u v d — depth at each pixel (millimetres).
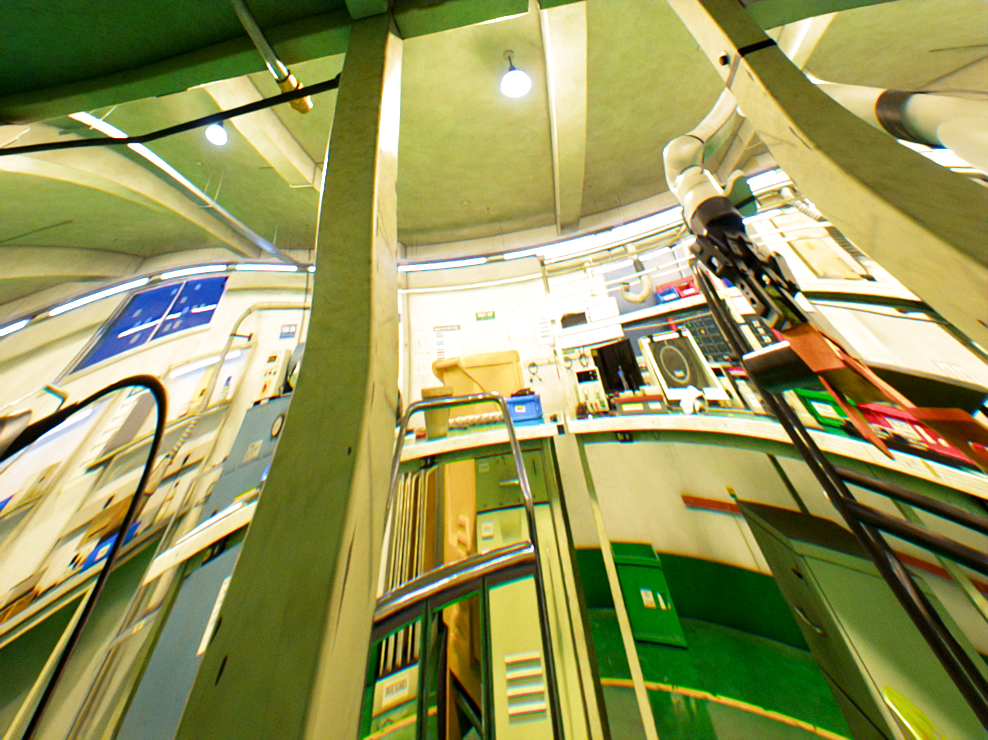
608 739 1917
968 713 1551
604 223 5568
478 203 5035
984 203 146
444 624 3222
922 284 149
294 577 111
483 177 4597
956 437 255
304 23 386
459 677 2426
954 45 4038
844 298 2370
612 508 3313
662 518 3271
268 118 3468
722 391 1936
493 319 4684
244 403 4358
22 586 3890
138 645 3692
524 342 4318
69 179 3698
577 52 3022
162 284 5859
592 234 4478
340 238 195
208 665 110
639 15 3236
